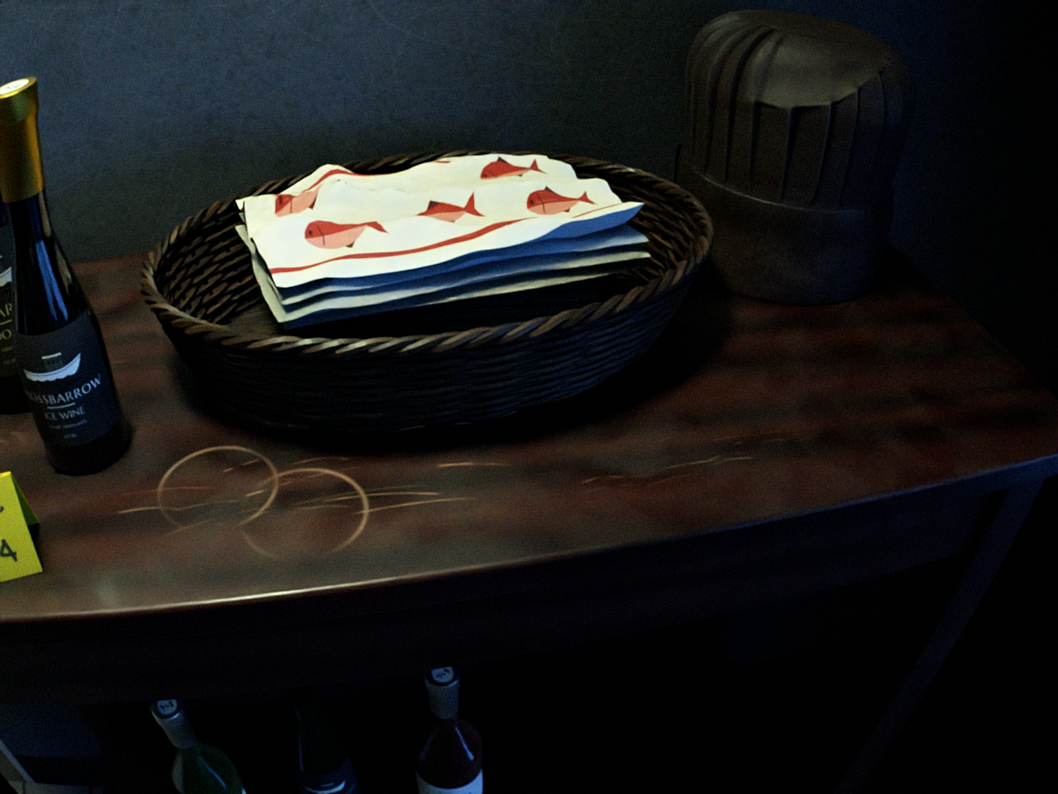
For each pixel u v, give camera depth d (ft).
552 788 3.303
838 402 1.914
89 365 1.503
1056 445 1.815
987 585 2.196
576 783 3.327
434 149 2.498
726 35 2.040
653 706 3.650
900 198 3.032
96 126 2.152
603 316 1.667
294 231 1.679
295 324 1.628
